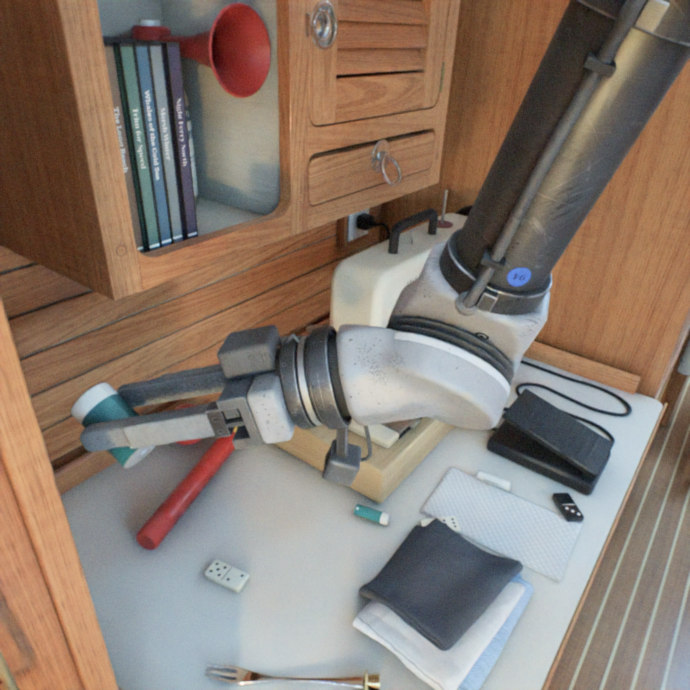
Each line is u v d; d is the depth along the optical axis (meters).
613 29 0.198
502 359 0.334
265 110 0.626
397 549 0.688
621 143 0.238
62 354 0.715
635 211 0.915
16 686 0.269
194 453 0.827
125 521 0.712
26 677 0.297
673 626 1.423
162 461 0.810
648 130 0.860
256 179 0.675
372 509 0.727
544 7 0.881
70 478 0.750
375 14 0.662
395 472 0.751
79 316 0.717
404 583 0.619
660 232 0.904
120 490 0.758
